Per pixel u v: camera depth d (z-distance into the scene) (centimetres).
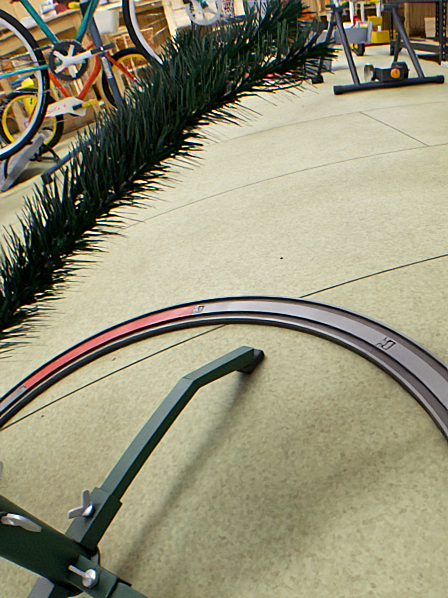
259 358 49.9
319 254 65.0
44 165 135.9
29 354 53.0
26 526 21.1
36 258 18.4
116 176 20.7
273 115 131.5
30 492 39.0
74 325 56.6
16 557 23.0
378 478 41.5
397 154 95.2
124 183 20.3
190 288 60.5
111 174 20.5
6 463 41.1
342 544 37.6
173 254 67.6
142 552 36.1
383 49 292.6
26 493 38.9
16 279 18.2
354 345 50.5
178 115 21.7
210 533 37.6
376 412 46.1
